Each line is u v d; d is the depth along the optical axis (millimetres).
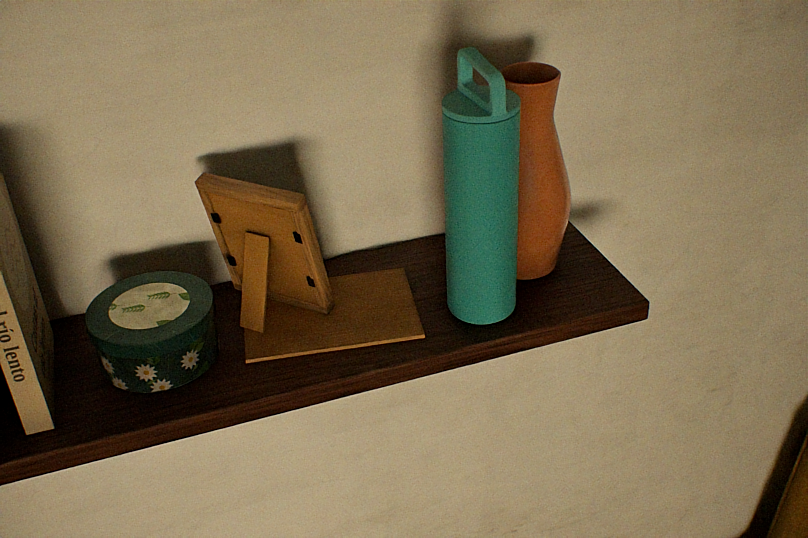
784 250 1305
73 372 920
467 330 942
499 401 1280
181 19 882
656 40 1061
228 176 980
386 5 938
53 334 970
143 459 1136
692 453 1477
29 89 871
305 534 1293
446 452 1298
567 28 1017
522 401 1294
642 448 1431
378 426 1232
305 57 939
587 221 1165
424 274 1031
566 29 1017
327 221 1046
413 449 1275
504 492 1381
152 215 975
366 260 1061
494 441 1318
